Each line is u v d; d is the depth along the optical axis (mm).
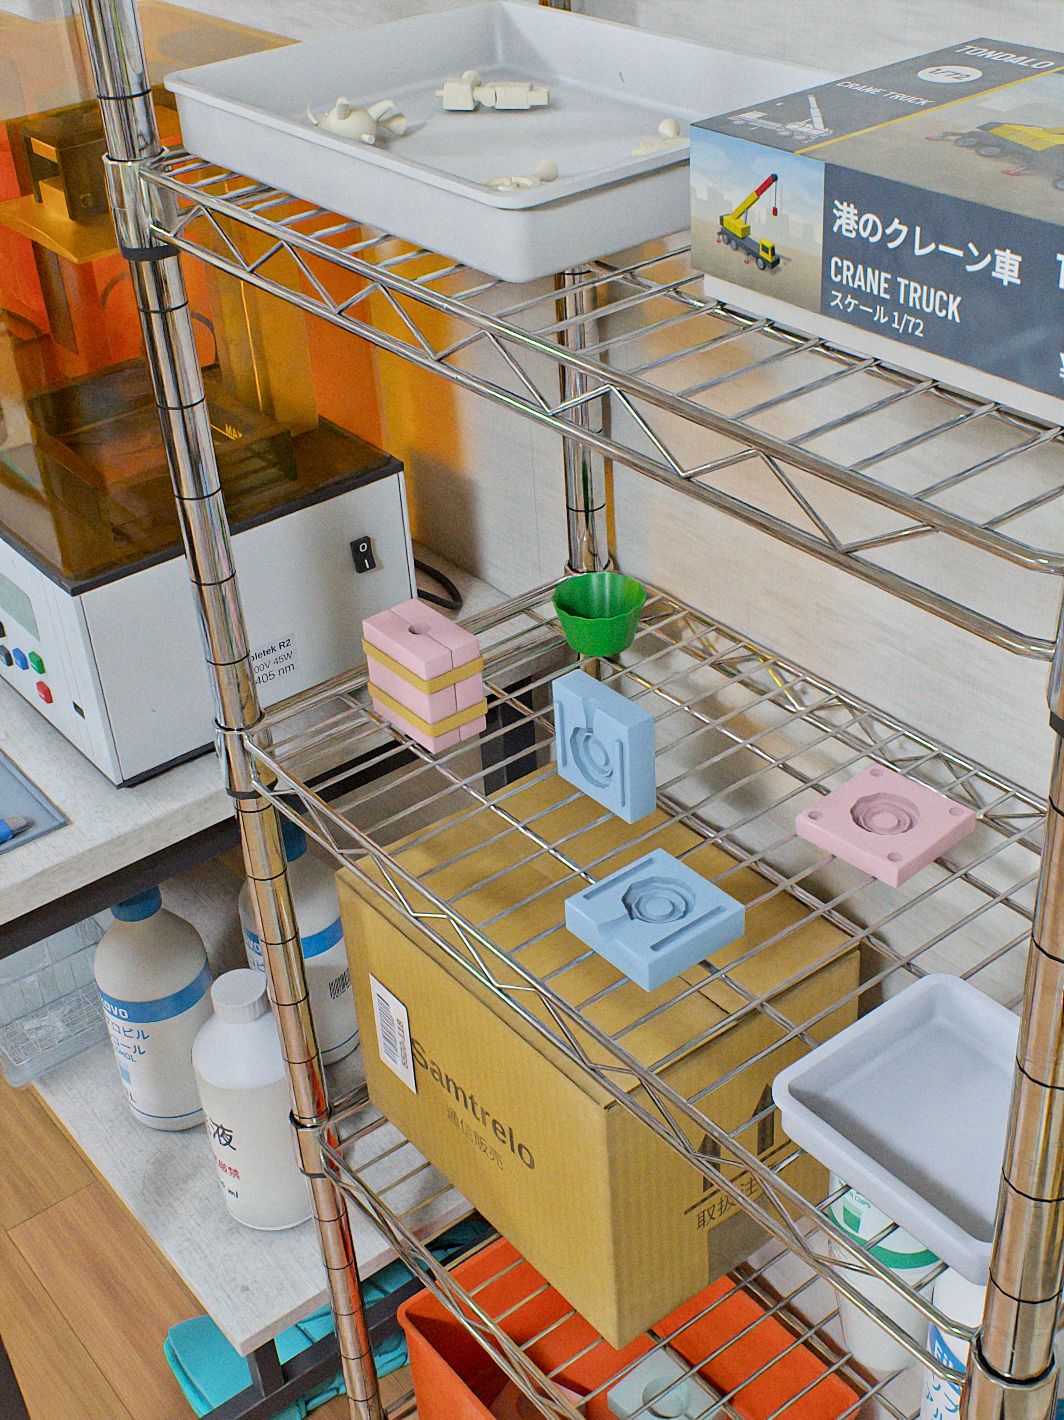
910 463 900
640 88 836
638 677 1024
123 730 1064
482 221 651
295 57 840
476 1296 1353
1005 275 519
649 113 827
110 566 1018
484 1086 1019
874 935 1080
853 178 552
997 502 863
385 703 986
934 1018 768
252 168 775
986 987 1014
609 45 842
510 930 1024
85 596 1009
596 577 1060
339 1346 1310
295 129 725
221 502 929
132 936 1436
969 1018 755
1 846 1047
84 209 1008
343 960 1539
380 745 1160
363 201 712
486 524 1260
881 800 896
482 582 1283
